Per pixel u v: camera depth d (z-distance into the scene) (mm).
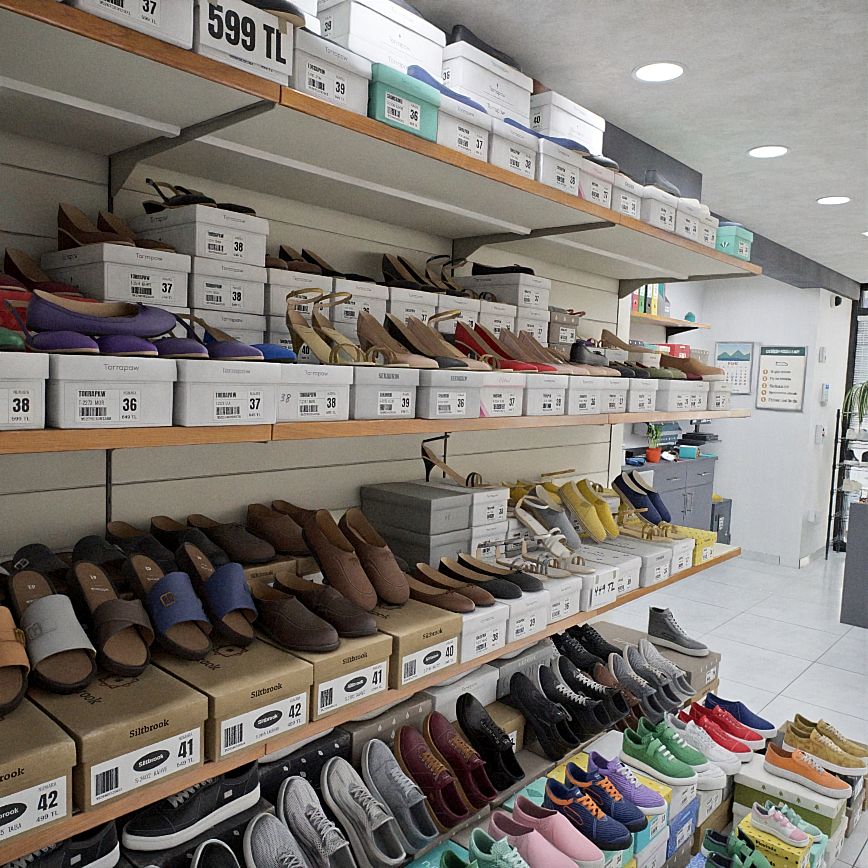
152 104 1364
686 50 2125
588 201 2074
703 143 2950
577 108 2239
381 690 1610
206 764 1305
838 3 1822
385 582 1824
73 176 1670
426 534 2213
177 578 1478
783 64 2187
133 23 1092
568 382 2061
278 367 1327
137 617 1390
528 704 2303
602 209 2132
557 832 1802
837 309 6372
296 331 1647
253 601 1615
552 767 2258
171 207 1629
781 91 2390
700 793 2317
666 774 2157
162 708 1235
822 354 6054
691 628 4551
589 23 1988
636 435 5860
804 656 4144
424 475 2625
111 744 1160
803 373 6058
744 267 2972
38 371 1051
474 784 2018
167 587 1456
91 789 1145
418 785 1909
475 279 2537
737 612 4902
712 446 6582
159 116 1430
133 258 1469
